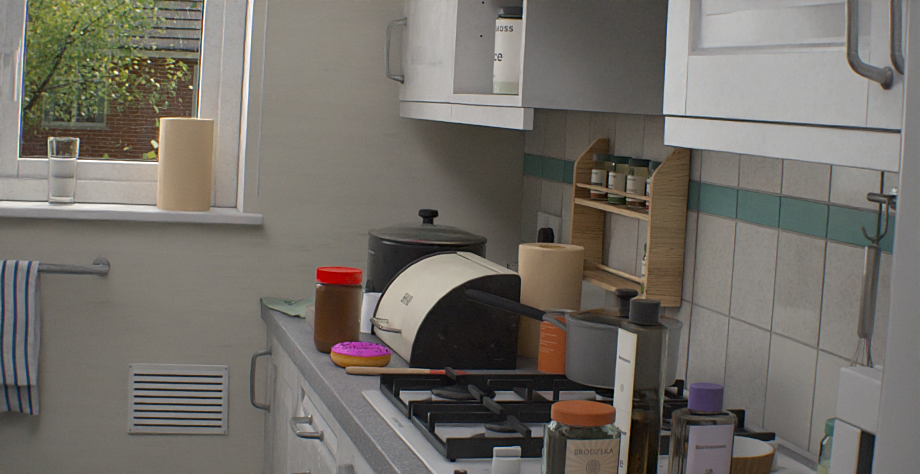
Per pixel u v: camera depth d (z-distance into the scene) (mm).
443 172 3379
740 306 2255
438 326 2554
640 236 2682
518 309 2327
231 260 3278
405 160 3354
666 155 2570
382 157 3341
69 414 3218
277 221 3296
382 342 2820
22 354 3101
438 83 2898
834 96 1340
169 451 3283
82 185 3305
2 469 3190
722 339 2316
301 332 2883
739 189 2274
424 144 3362
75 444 3228
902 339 583
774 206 2150
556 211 3168
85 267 3126
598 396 2276
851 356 1907
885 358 598
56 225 3173
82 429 3229
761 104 1494
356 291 2656
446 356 2563
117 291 3221
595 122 2938
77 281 3196
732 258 2290
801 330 2052
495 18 2790
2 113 3256
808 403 2021
